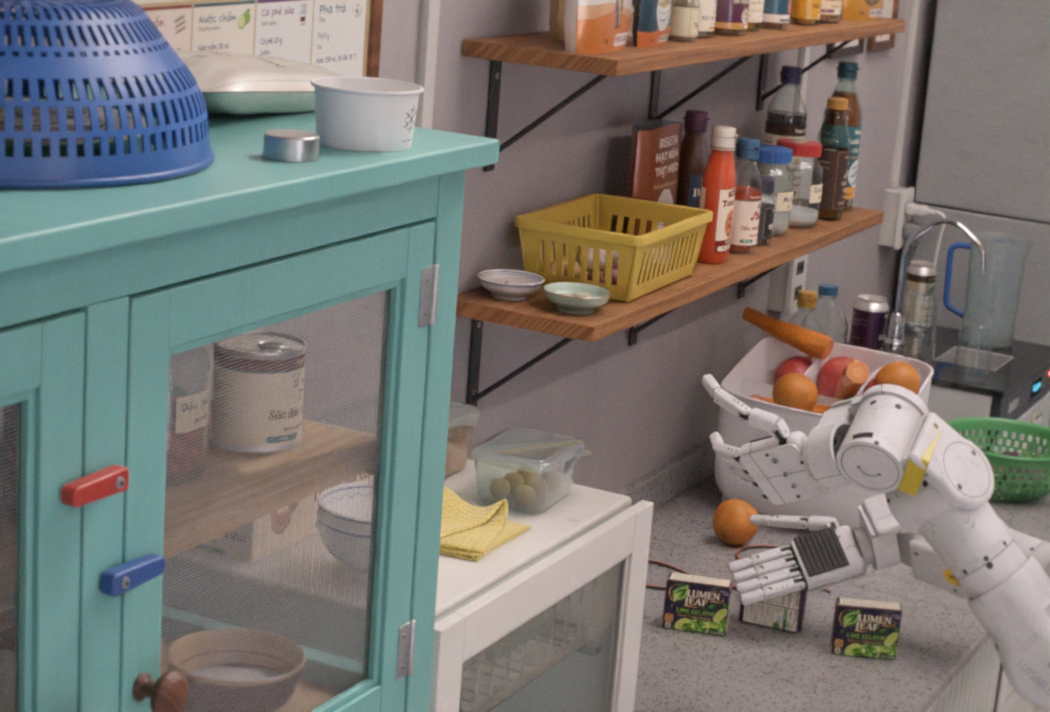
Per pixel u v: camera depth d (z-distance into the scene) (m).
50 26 1.323
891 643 2.722
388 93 1.534
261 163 1.460
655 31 2.557
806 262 3.647
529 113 2.672
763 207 3.029
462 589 1.915
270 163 1.463
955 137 4.146
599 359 3.014
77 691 1.325
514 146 2.650
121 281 1.287
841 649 2.729
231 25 2.040
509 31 2.582
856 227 3.316
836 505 3.161
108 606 1.334
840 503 3.157
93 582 1.314
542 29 2.662
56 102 1.301
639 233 2.823
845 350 3.366
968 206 4.160
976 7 4.077
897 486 2.225
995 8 4.060
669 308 2.662
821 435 2.268
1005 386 3.693
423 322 1.644
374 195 1.544
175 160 1.371
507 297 2.563
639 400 3.179
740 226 2.958
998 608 2.215
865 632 2.721
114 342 1.290
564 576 2.039
